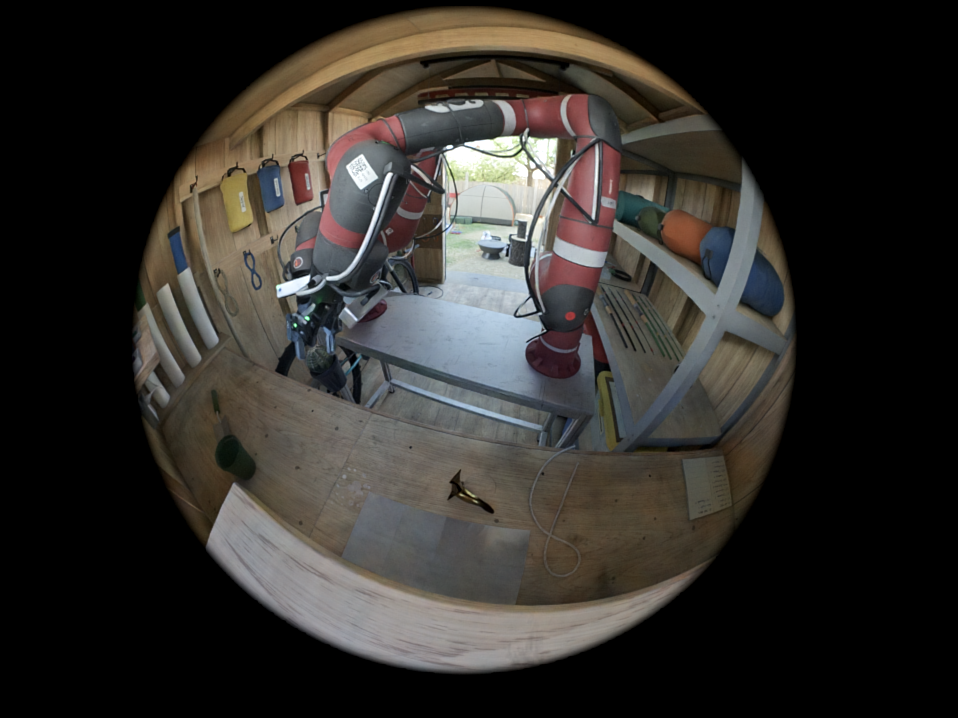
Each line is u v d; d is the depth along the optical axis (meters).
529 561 0.302
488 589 0.259
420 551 0.320
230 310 0.825
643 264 1.271
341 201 0.208
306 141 1.016
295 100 0.383
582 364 0.803
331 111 1.010
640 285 1.316
